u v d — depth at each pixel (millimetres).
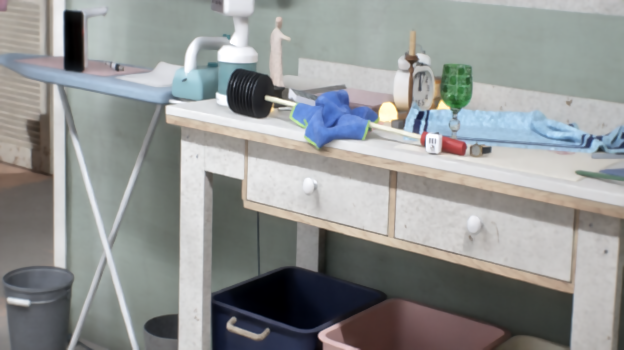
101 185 3874
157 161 3679
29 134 6669
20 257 4953
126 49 3724
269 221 3384
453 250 2283
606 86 2649
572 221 2106
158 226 3706
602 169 2230
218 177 3505
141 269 3781
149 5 3633
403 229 2358
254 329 2760
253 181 2623
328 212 2485
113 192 3836
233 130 2609
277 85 2797
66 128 3963
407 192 2343
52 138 6539
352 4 3106
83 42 3262
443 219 2292
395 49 3027
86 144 3905
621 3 2606
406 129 2551
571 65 2701
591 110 2649
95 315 3963
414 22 2980
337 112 2477
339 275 3228
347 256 3203
